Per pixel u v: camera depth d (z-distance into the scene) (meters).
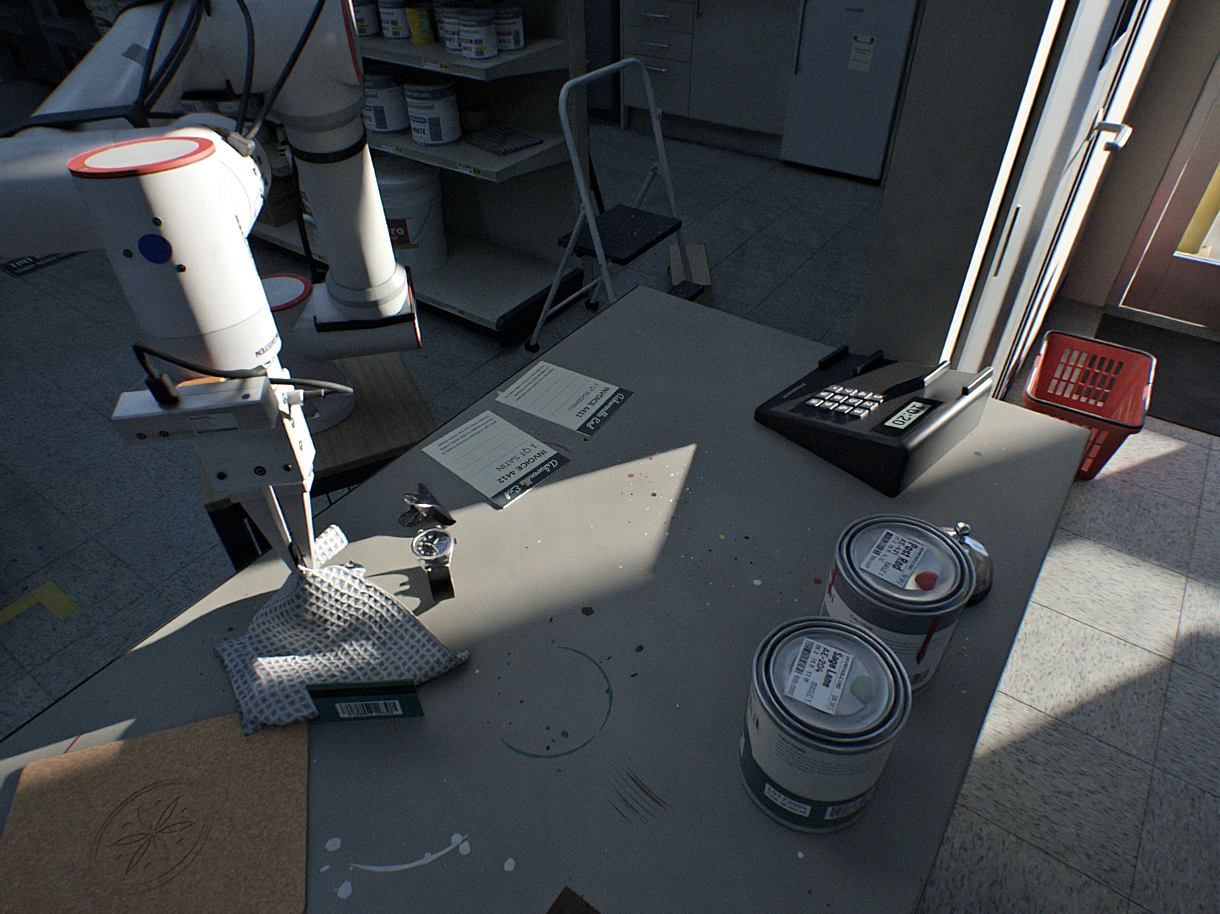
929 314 0.979
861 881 0.545
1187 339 2.770
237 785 0.601
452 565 0.777
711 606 0.733
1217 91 2.459
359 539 0.807
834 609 0.633
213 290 0.476
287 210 3.355
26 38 5.361
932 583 0.597
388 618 0.689
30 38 5.326
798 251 3.365
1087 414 2.062
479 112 2.654
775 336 1.103
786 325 2.890
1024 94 0.794
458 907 0.535
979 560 0.717
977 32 0.787
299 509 0.608
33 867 0.556
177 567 2.002
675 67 4.229
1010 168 0.896
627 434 0.936
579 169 2.176
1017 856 1.428
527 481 0.870
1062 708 1.659
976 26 0.785
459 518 0.829
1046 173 1.208
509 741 0.630
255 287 0.505
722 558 0.780
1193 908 1.357
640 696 0.660
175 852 0.563
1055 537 2.043
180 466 2.312
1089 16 0.968
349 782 0.605
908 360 1.030
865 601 0.591
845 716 0.512
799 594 0.743
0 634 1.846
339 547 0.685
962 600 0.583
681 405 0.979
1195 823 1.470
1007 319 1.590
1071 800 1.507
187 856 0.561
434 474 0.884
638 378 1.027
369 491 0.863
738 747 0.618
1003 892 1.381
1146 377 2.204
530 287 2.894
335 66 0.835
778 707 0.514
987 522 0.814
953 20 0.794
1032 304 1.908
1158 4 1.804
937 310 0.970
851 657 0.547
